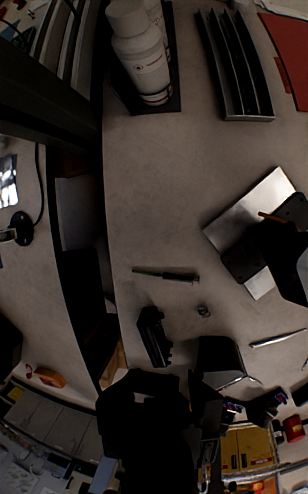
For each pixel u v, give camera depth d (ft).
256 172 0.993
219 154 1.007
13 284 1.475
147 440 0.316
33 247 1.334
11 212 1.309
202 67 0.895
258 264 1.025
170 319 1.271
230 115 0.876
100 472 0.860
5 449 3.038
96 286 3.112
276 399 1.260
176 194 1.092
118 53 0.524
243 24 0.705
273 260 0.630
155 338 1.097
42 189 1.207
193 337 1.278
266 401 1.245
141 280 1.238
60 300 1.397
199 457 0.345
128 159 1.090
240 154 0.987
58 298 1.396
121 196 1.143
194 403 0.511
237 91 0.849
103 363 2.257
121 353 3.557
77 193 3.308
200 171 1.044
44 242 1.304
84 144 1.408
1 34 0.930
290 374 1.249
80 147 1.354
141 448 0.287
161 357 1.126
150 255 1.192
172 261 1.179
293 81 0.794
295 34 0.662
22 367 1.866
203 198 1.073
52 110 0.659
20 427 3.967
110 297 3.653
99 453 3.826
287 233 0.667
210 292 1.184
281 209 0.937
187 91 0.949
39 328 1.541
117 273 1.255
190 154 1.032
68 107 0.717
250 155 0.978
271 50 0.770
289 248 0.598
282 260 0.589
